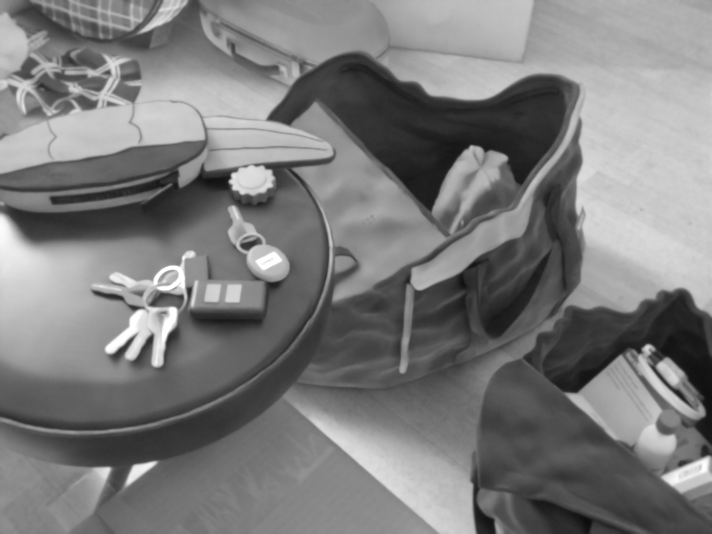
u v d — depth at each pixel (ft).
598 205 4.653
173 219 2.312
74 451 1.945
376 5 5.546
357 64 3.874
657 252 4.402
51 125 2.420
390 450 3.589
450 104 3.826
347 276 3.575
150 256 2.214
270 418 2.364
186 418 1.928
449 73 5.541
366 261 3.580
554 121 3.825
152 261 2.201
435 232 3.511
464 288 3.320
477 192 3.620
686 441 3.439
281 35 5.154
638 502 2.736
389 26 5.637
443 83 5.462
